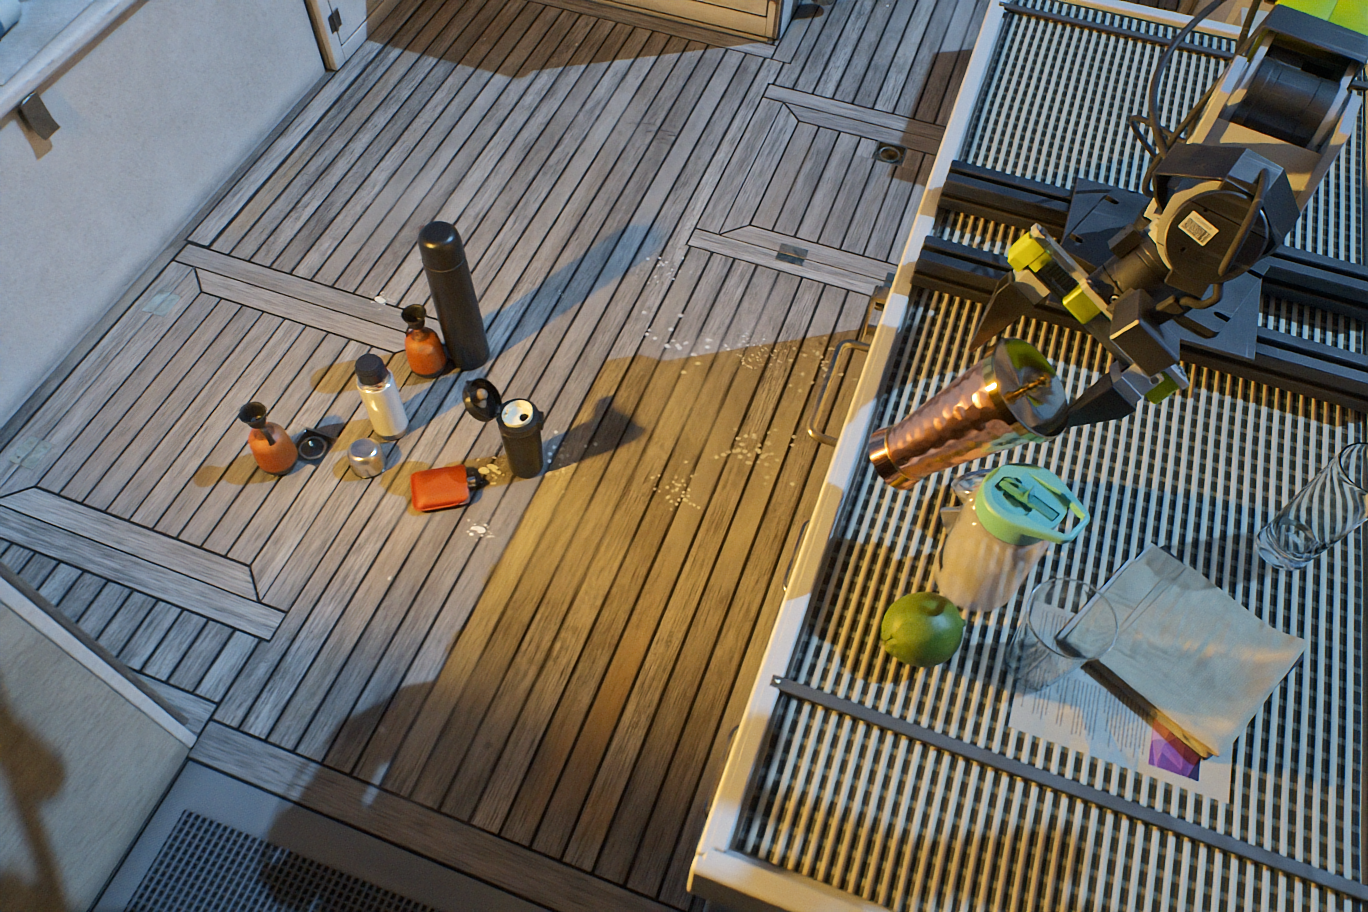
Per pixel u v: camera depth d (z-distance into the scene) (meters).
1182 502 0.951
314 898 1.409
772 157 2.276
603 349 1.963
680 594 1.679
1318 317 1.081
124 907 1.405
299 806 1.484
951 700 0.841
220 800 1.486
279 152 2.260
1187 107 1.271
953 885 0.762
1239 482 0.964
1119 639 0.859
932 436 0.787
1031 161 1.211
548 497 1.778
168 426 1.850
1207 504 0.950
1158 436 0.992
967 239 1.137
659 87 2.406
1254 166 0.603
